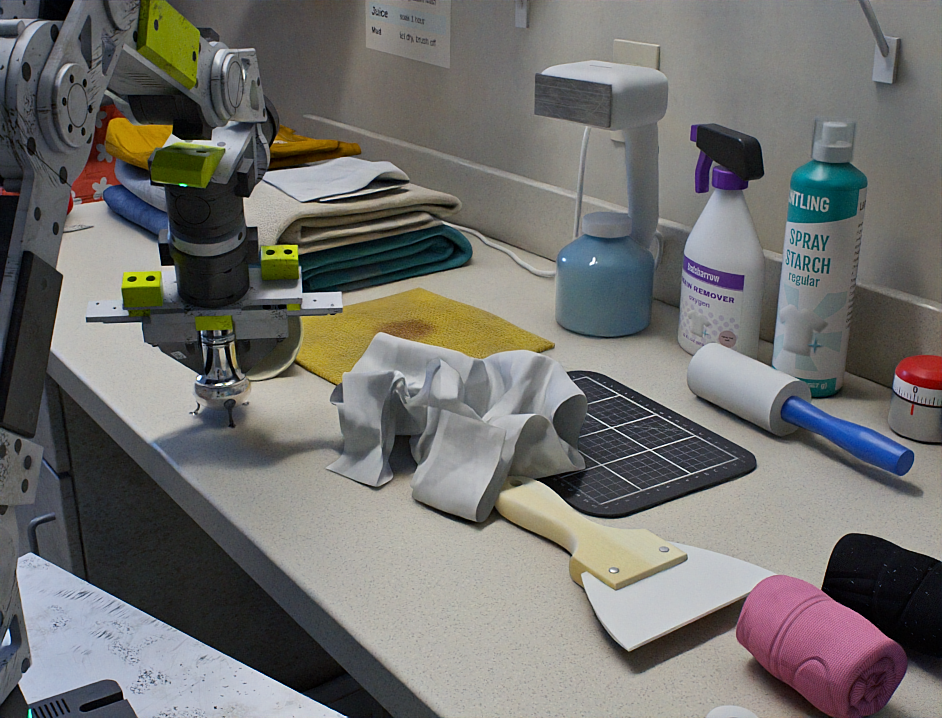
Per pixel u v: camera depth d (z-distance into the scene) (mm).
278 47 1948
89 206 1703
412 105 1657
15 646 549
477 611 744
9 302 538
